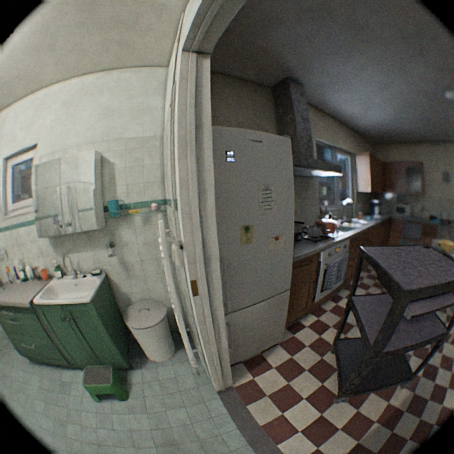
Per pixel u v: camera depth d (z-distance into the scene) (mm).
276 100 1606
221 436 453
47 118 651
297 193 1961
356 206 2814
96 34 355
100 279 996
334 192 2546
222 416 621
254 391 832
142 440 302
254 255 989
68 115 772
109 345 805
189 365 1095
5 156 427
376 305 761
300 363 1034
